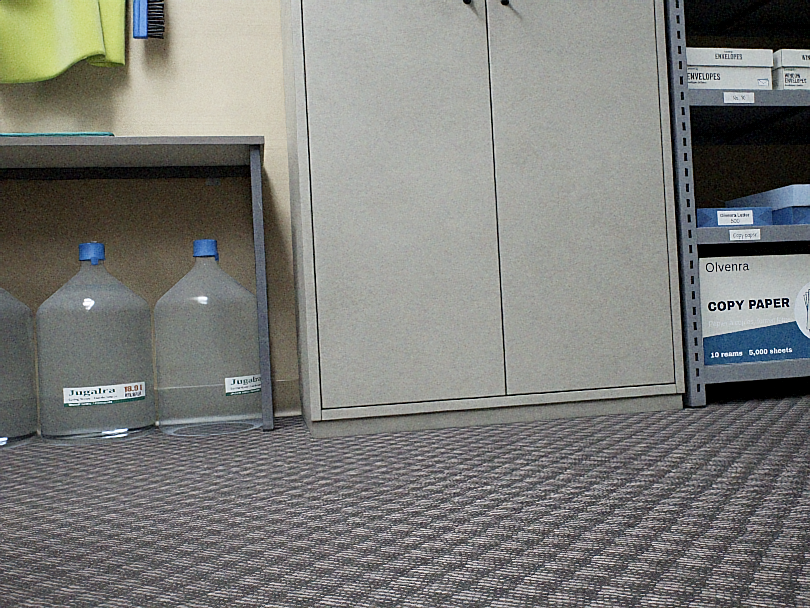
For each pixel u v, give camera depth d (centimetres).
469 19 180.2
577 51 185.2
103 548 94.2
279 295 216.6
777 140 246.1
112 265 208.3
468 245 178.9
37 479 140.7
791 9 232.1
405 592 74.1
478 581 76.0
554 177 183.3
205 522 104.1
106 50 203.6
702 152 242.6
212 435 185.1
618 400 186.1
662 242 188.3
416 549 87.4
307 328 171.5
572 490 111.5
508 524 95.6
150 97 211.1
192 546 93.1
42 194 205.3
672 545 84.2
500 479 121.2
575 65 185.0
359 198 174.3
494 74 181.1
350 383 173.0
